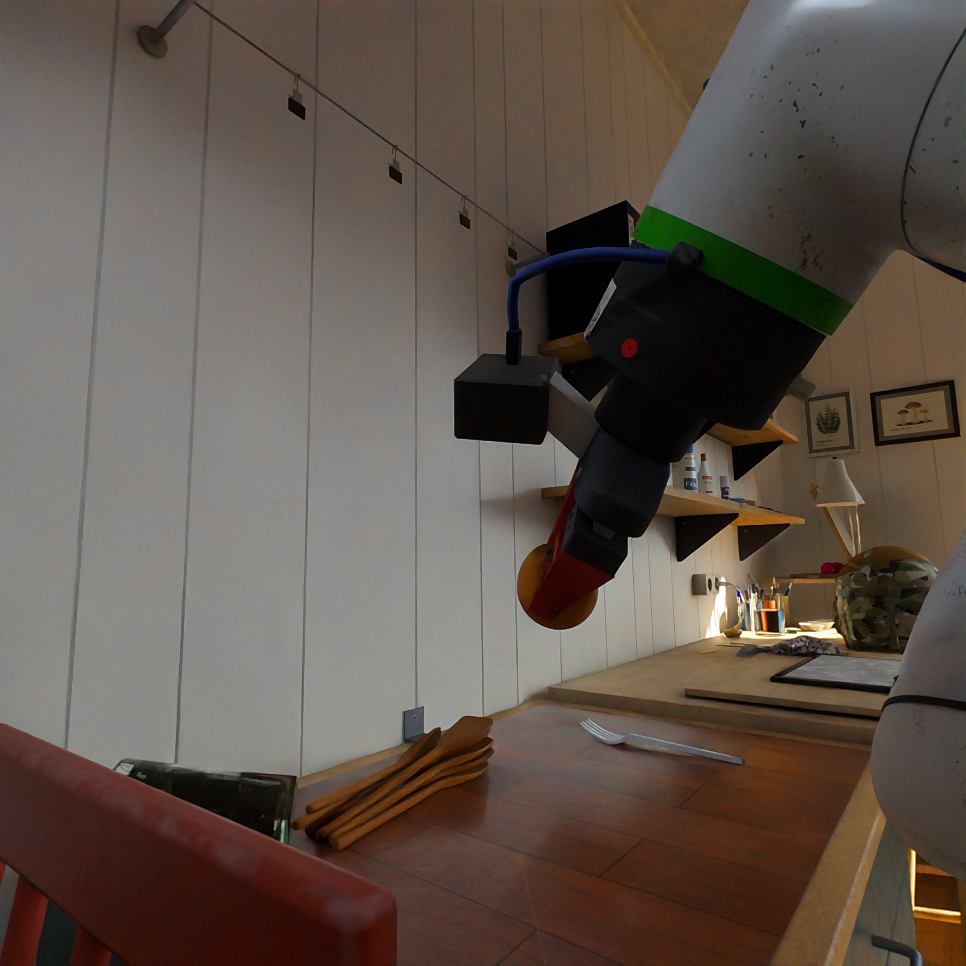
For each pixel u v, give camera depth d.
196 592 0.662
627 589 1.496
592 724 0.940
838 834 0.552
